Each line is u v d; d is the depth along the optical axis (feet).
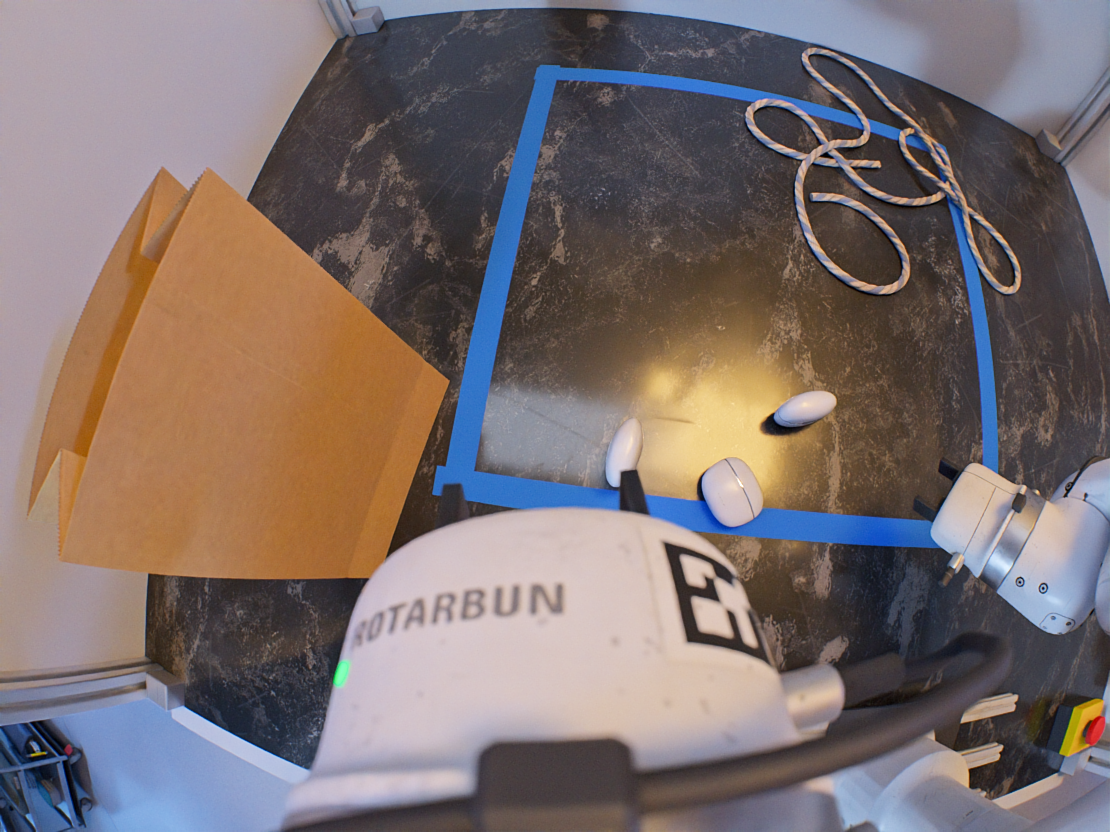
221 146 1.659
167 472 0.674
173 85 1.261
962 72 1.617
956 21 1.335
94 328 0.605
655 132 1.800
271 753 1.384
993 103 1.684
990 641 0.165
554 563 0.240
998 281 1.544
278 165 1.956
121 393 0.549
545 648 0.199
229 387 0.776
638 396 1.570
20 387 0.934
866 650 1.317
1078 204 1.594
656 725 0.166
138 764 3.460
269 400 0.891
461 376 1.633
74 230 1.049
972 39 1.378
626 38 1.958
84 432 0.631
